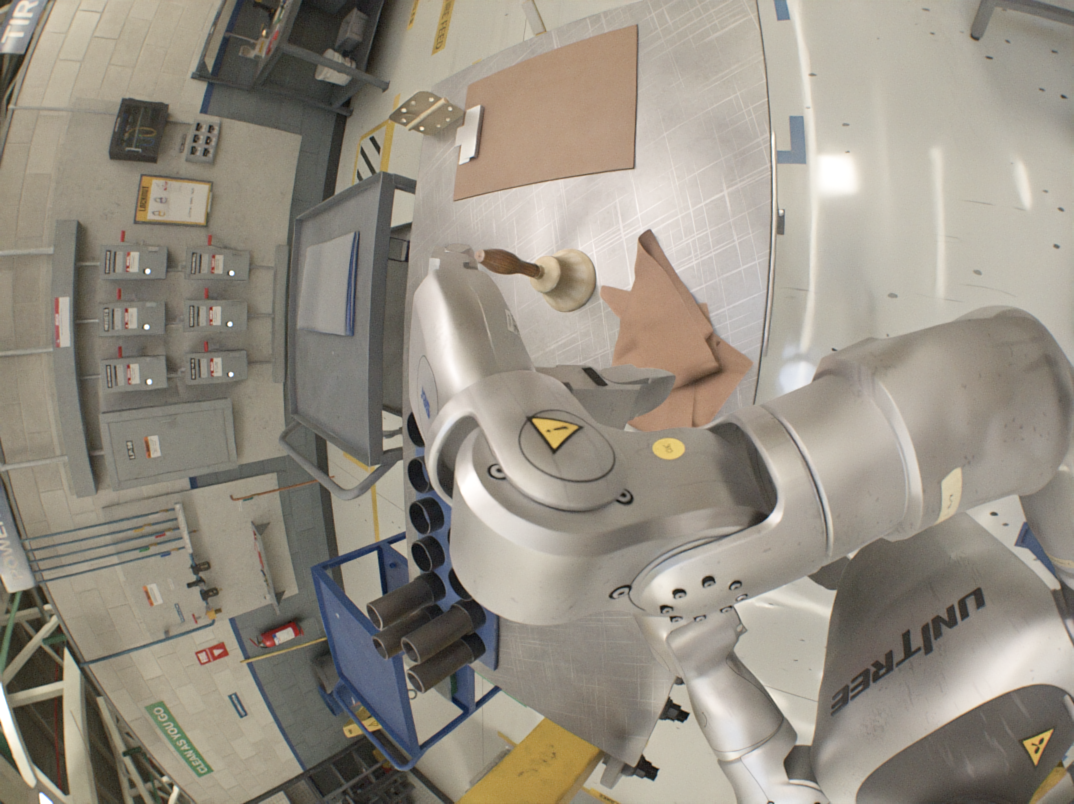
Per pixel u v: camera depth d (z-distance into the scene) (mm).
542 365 513
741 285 353
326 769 3178
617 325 443
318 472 952
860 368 90
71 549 1353
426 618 685
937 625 142
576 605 96
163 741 1669
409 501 747
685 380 386
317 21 2013
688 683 250
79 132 1009
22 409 1083
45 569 1118
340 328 935
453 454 138
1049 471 60
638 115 388
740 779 183
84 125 1018
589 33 402
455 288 153
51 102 766
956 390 71
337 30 2179
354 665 1346
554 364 502
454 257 201
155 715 1675
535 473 90
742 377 363
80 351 1392
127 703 1492
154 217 1618
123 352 1645
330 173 2619
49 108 755
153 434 1803
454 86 565
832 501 82
